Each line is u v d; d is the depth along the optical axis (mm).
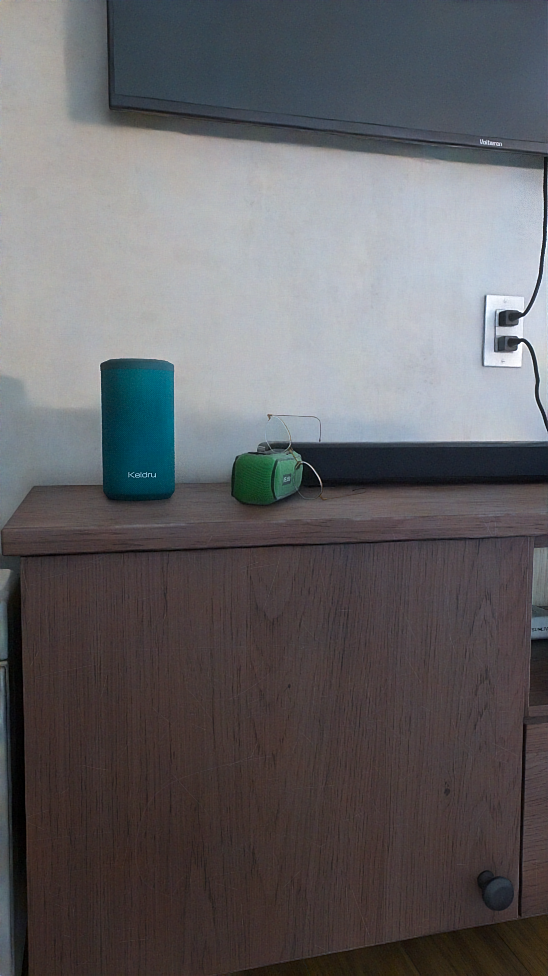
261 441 1119
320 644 703
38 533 616
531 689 843
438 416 1190
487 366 1199
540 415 1237
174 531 645
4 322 1012
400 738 734
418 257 1156
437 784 749
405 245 1149
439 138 1082
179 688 672
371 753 727
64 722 648
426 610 729
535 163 1193
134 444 818
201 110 993
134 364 809
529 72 1107
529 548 776
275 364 1113
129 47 962
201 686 677
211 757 685
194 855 690
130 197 1039
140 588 654
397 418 1172
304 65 1021
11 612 777
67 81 1005
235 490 785
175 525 645
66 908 663
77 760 654
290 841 713
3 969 752
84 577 641
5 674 730
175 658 668
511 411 1222
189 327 1076
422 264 1159
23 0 983
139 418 816
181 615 666
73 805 657
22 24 985
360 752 724
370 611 713
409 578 721
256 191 1083
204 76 989
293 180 1095
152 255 1053
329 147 1105
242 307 1093
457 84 1080
